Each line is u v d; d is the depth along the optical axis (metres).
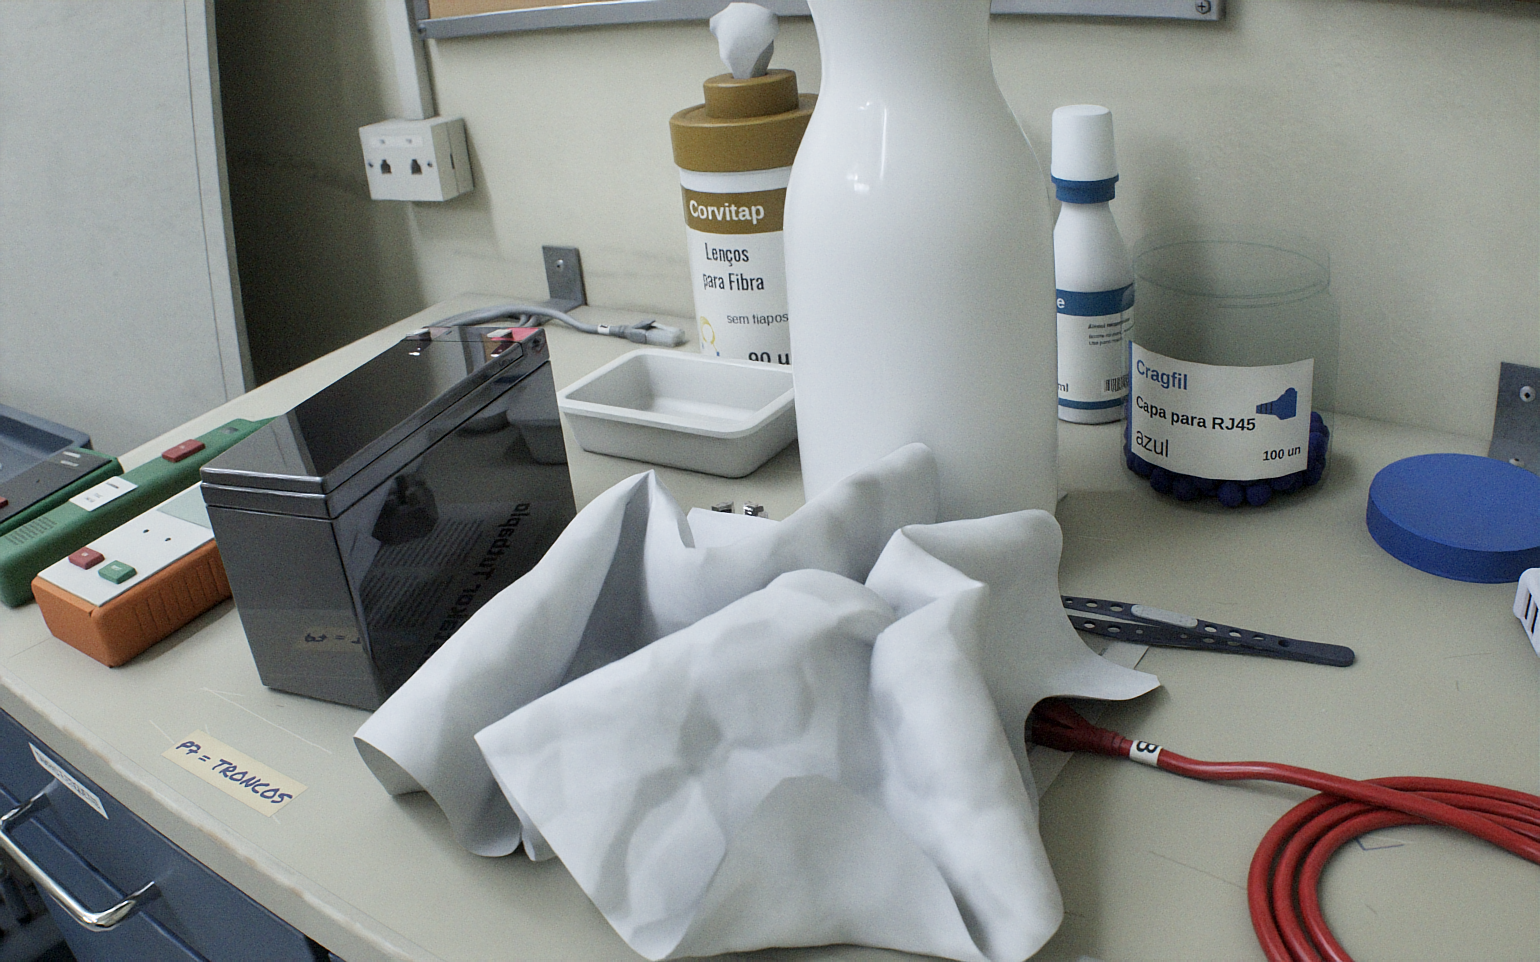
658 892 0.334
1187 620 0.445
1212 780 0.383
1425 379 0.577
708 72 0.738
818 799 0.324
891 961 0.333
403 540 0.459
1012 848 0.321
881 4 0.417
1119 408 0.620
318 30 0.915
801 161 0.460
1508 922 0.307
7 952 0.815
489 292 0.927
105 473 0.639
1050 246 0.465
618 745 0.344
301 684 0.468
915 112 0.431
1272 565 0.490
